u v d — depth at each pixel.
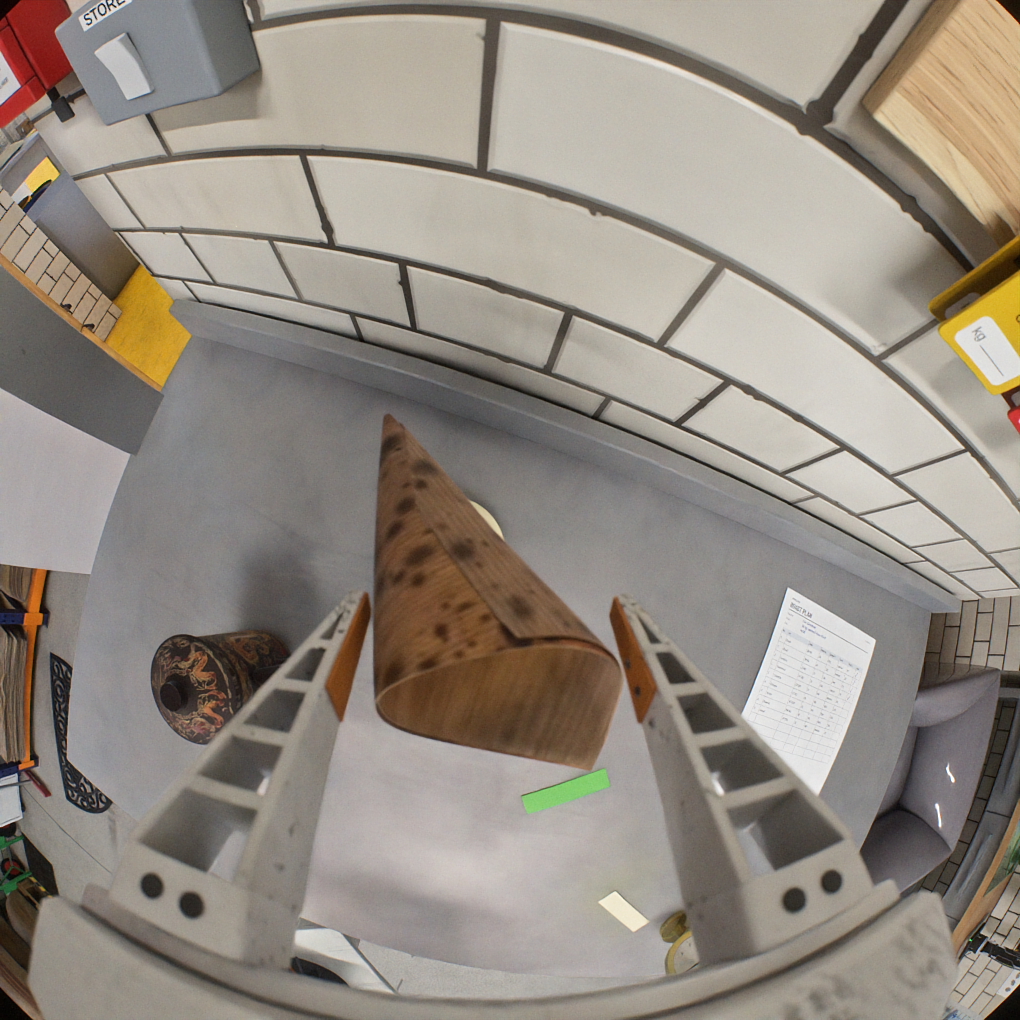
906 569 0.377
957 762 0.606
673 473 0.369
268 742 0.059
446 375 0.362
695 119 0.105
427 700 0.120
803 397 0.236
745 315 0.197
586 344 0.283
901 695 0.405
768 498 0.370
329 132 0.150
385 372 0.369
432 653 0.081
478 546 0.100
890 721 0.395
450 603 0.088
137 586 0.347
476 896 0.318
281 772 0.054
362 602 0.103
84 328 0.547
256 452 0.391
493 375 0.374
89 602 0.332
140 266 1.371
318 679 0.075
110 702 0.312
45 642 0.990
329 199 0.203
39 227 0.679
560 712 0.126
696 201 0.143
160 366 1.283
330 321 0.360
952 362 0.135
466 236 0.215
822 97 0.069
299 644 0.359
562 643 0.083
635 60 0.089
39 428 0.481
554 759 0.124
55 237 0.788
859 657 0.407
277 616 0.362
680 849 0.055
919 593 0.387
